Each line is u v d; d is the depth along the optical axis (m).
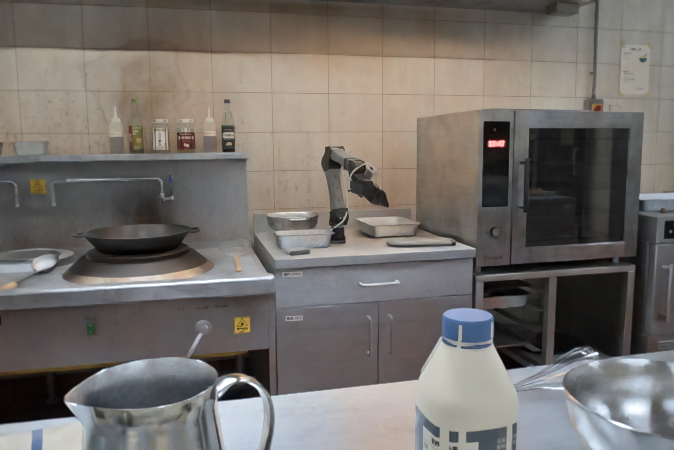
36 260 2.400
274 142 3.088
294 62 3.060
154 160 2.916
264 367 2.360
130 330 2.052
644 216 2.876
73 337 2.009
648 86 3.602
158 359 0.566
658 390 0.786
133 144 2.792
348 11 3.094
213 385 0.501
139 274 2.169
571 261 2.956
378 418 0.850
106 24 2.817
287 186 3.135
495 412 0.480
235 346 2.152
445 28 3.236
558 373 1.010
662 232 2.807
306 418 0.853
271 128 3.075
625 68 3.545
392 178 3.274
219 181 3.006
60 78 2.799
